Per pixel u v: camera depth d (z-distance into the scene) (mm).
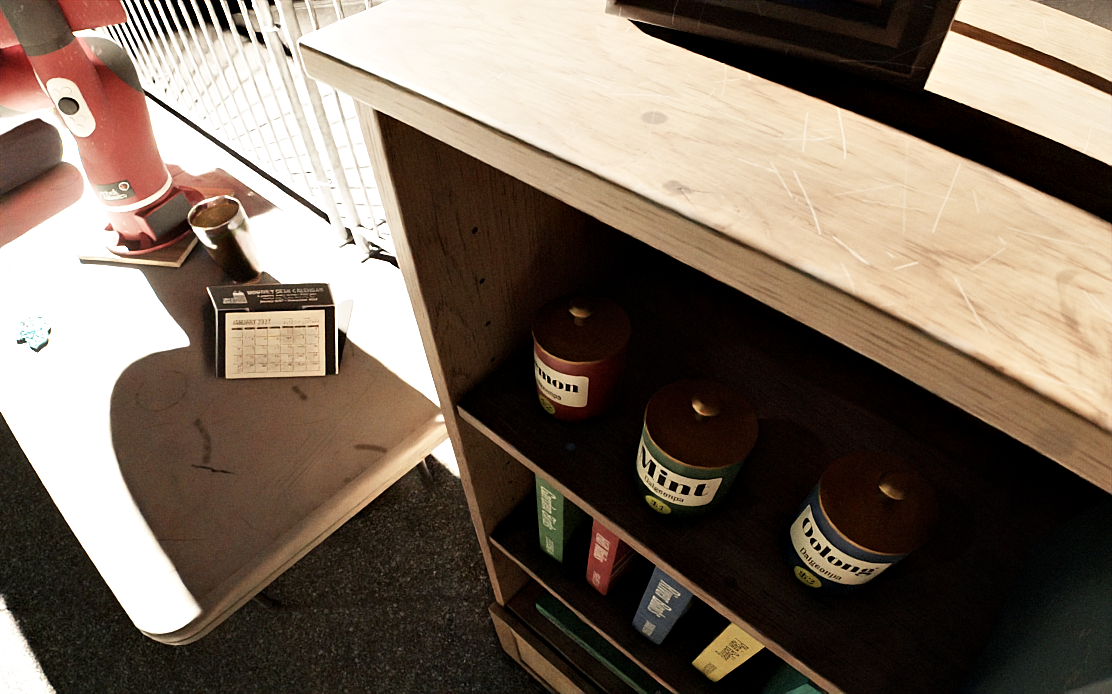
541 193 449
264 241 1190
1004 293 168
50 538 1588
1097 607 284
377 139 323
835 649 397
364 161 2601
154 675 1367
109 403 962
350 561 1534
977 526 443
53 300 1117
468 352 501
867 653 393
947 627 399
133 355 1023
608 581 686
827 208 193
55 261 1187
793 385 530
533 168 229
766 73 247
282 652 1399
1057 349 155
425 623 1434
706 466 387
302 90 3015
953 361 160
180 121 2901
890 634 400
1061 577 348
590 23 281
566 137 222
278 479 869
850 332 179
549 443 505
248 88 3064
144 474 880
